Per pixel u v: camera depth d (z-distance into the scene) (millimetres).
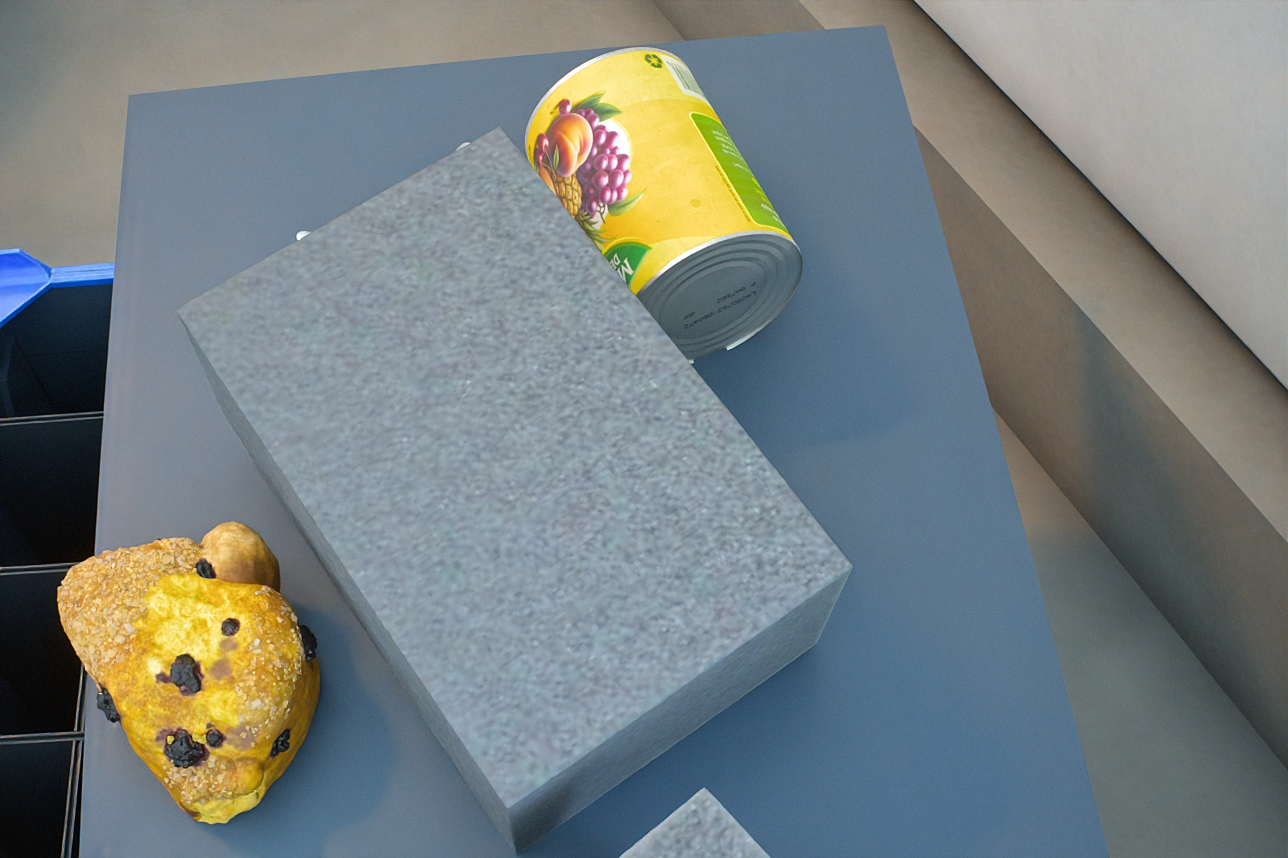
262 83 709
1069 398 863
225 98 705
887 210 670
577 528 493
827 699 556
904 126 695
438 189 545
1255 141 714
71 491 683
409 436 505
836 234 663
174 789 519
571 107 612
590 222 598
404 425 506
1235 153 730
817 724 551
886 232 664
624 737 479
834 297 646
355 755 545
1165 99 760
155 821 532
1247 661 809
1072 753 545
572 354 520
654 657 476
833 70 712
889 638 568
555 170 617
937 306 644
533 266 533
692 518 496
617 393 514
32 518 699
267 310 522
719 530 495
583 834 531
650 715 477
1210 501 781
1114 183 827
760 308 620
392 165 684
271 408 507
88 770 542
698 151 593
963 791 538
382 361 516
